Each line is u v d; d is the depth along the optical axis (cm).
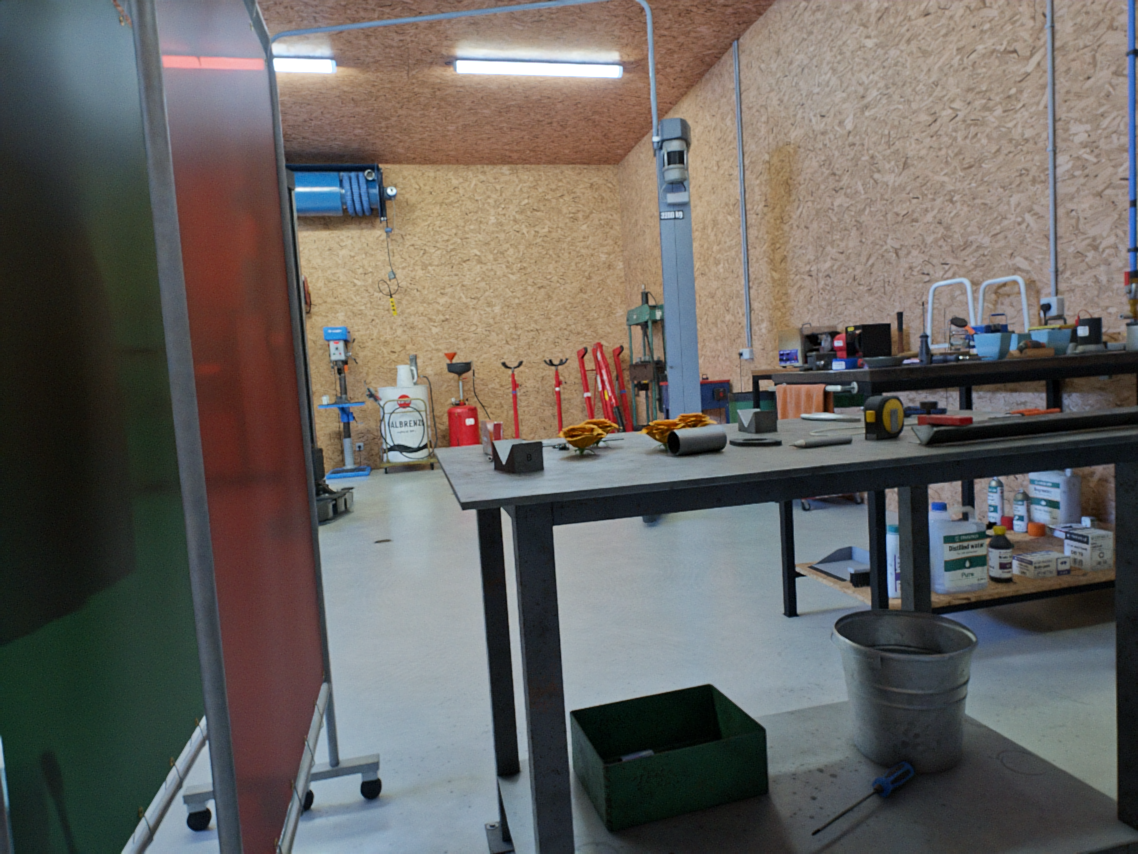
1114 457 117.4
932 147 406.3
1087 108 315.5
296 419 160.8
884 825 130.1
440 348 918.6
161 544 134.9
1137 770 123.3
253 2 141.5
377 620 312.9
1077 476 314.9
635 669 243.6
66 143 108.0
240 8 131.7
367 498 666.3
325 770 172.5
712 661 246.0
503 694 153.9
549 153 889.3
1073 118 322.3
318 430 891.2
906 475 108.9
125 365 125.5
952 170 393.4
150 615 127.2
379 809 172.1
